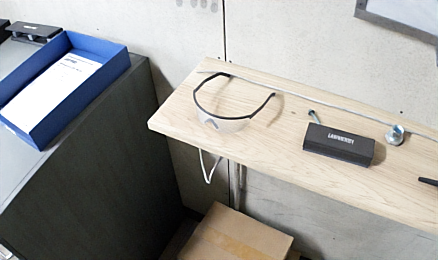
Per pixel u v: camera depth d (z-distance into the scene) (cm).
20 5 99.6
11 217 59.5
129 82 84.0
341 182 53.5
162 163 116.0
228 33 70.4
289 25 62.0
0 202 58.3
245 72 73.3
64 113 69.7
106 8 82.0
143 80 89.4
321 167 55.7
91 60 87.8
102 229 93.7
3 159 65.8
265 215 119.2
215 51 75.8
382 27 52.5
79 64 86.9
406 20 48.0
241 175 107.7
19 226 62.3
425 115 59.7
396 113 63.3
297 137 60.4
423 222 47.0
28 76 83.2
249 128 62.3
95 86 75.8
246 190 112.9
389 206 49.7
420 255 92.0
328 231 107.2
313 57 64.5
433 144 57.6
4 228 58.1
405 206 49.4
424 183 52.0
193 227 151.4
